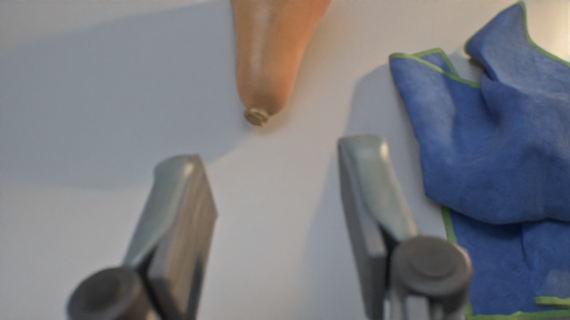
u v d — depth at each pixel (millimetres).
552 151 208
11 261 208
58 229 217
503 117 226
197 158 122
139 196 228
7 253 209
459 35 298
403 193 241
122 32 275
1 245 211
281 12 232
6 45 263
